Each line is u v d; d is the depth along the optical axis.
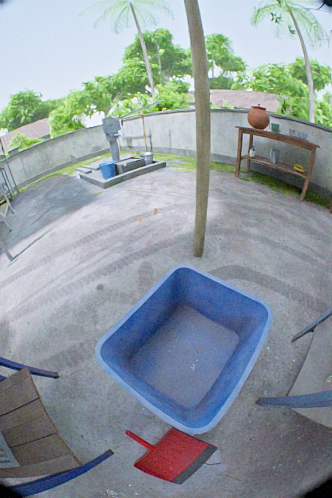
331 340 0.334
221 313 0.624
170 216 1.448
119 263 1.069
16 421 0.169
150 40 6.460
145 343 0.632
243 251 1.055
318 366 0.287
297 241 1.068
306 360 0.324
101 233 1.346
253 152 1.880
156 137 3.638
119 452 0.264
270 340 0.591
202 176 0.703
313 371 0.283
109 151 5.050
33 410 0.233
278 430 0.246
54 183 2.976
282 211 1.414
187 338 0.640
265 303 0.456
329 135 1.132
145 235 1.272
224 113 2.174
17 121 8.191
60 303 0.844
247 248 1.072
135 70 8.162
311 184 1.747
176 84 9.989
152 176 2.352
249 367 0.318
